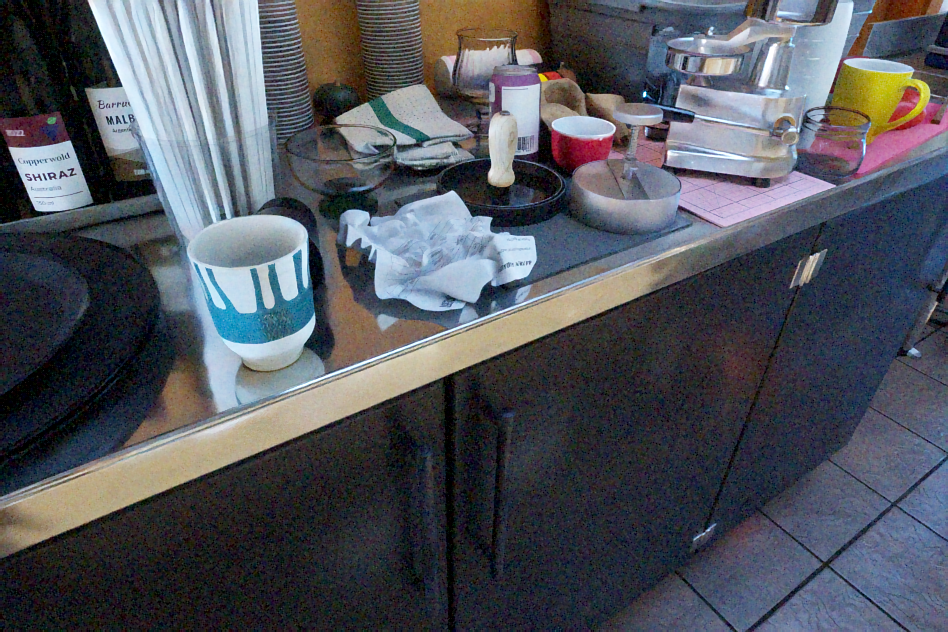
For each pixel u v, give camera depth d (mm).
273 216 446
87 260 557
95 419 410
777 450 1185
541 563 827
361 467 520
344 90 928
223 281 390
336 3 944
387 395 489
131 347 434
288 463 470
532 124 752
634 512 925
